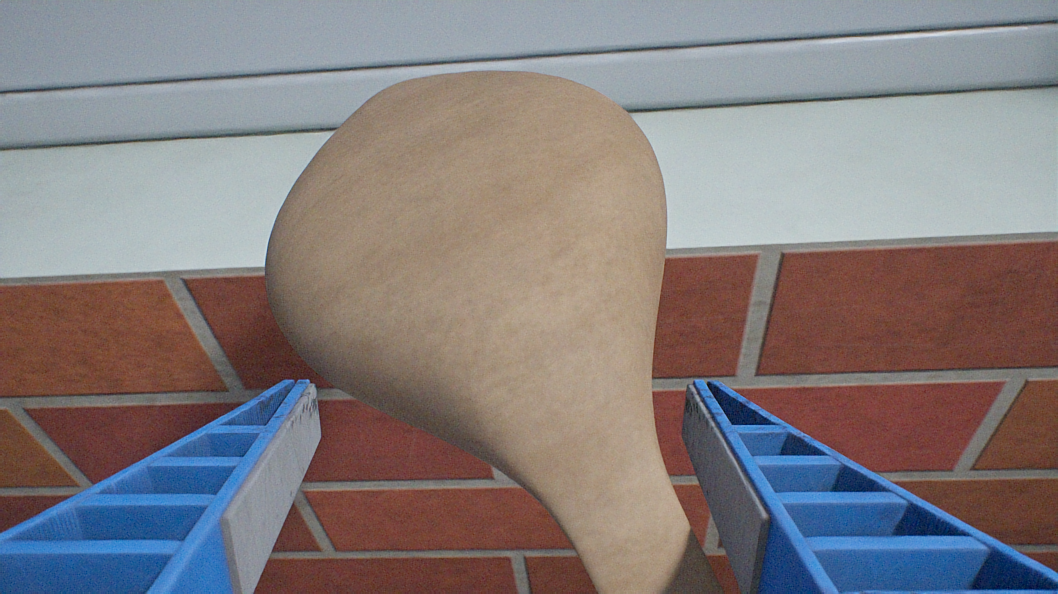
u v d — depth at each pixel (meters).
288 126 0.325
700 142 0.293
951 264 0.242
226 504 0.077
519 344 0.087
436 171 0.109
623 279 0.094
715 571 0.405
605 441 0.086
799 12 0.281
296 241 0.113
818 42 0.291
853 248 0.238
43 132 0.331
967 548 0.071
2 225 0.289
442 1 0.283
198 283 0.260
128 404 0.313
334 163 0.123
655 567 0.086
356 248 0.104
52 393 0.309
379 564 0.413
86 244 0.273
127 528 0.077
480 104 0.121
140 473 0.083
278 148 0.320
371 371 0.098
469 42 0.294
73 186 0.309
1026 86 0.306
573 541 0.086
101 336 0.282
